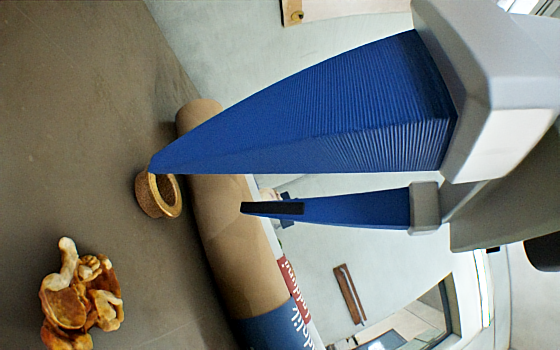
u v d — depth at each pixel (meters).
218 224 0.131
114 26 0.091
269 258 0.133
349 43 0.387
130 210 0.078
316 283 1.329
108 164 0.072
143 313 0.054
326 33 0.343
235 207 0.138
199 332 0.080
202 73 0.334
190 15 0.219
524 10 0.269
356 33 0.361
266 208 0.089
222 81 0.375
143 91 0.128
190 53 0.282
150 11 0.184
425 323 2.490
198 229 0.142
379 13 0.314
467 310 1.070
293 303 0.125
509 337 0.740
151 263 0.076
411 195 0.063
